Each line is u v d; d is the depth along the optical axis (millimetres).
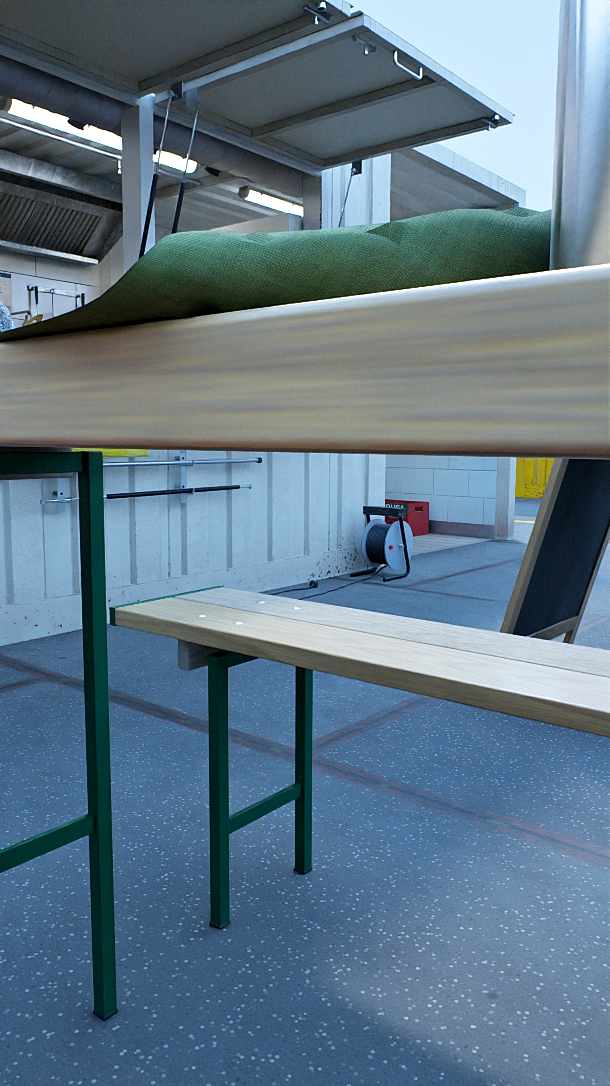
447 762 1900
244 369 161
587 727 850
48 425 205
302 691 1372
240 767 1866
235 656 1238
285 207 5650
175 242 166
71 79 2959
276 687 2461
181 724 2141
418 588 4078
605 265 117
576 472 2249
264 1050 1005
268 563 3988
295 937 1233
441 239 175
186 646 1238
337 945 1214
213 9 2575
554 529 2279
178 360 173
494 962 1176
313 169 4011
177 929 1251
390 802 1691
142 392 181
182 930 1249
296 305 153
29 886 1368
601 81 143
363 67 2978
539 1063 986
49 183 4960
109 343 187
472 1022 1055
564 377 121
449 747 1992
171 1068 975
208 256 165
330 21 2571
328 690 2434
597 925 1266
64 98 3289
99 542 986
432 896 1345
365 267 172
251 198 5407
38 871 1415
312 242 167
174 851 1487
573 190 151
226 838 1245
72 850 1488
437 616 3445
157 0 2524
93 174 5135
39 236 5435
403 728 2120
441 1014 1069
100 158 4903
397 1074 968
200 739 2036
